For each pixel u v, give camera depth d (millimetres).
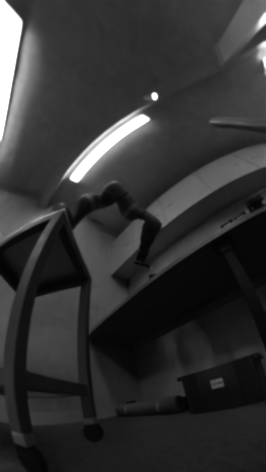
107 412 1162
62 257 521
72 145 555
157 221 929
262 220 580
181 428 493
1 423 370
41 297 1034
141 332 1482
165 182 1595
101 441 427
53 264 530
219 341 1170
